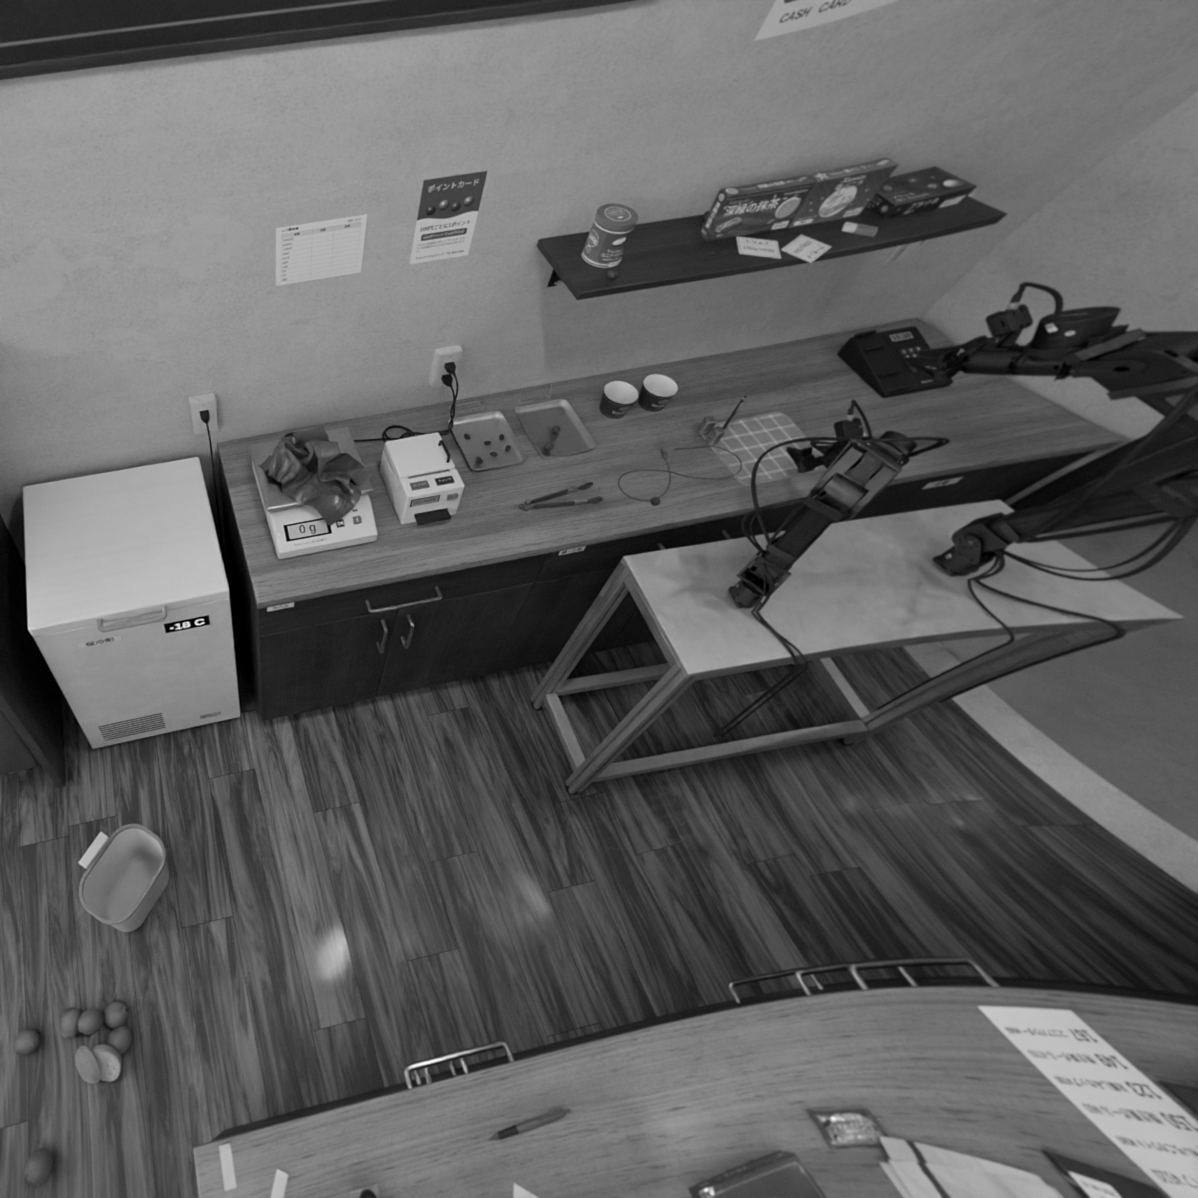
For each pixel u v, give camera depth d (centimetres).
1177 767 245.9
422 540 195.9
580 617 234.2
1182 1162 126.9
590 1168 119.0
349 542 192.8
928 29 167.6
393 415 222.9
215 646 211.5
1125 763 245.7
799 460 182.3
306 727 255.0
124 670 211.3
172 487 209.0
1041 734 249.3
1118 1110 128.5
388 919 220.4
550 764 245.8
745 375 228.4
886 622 175.9
